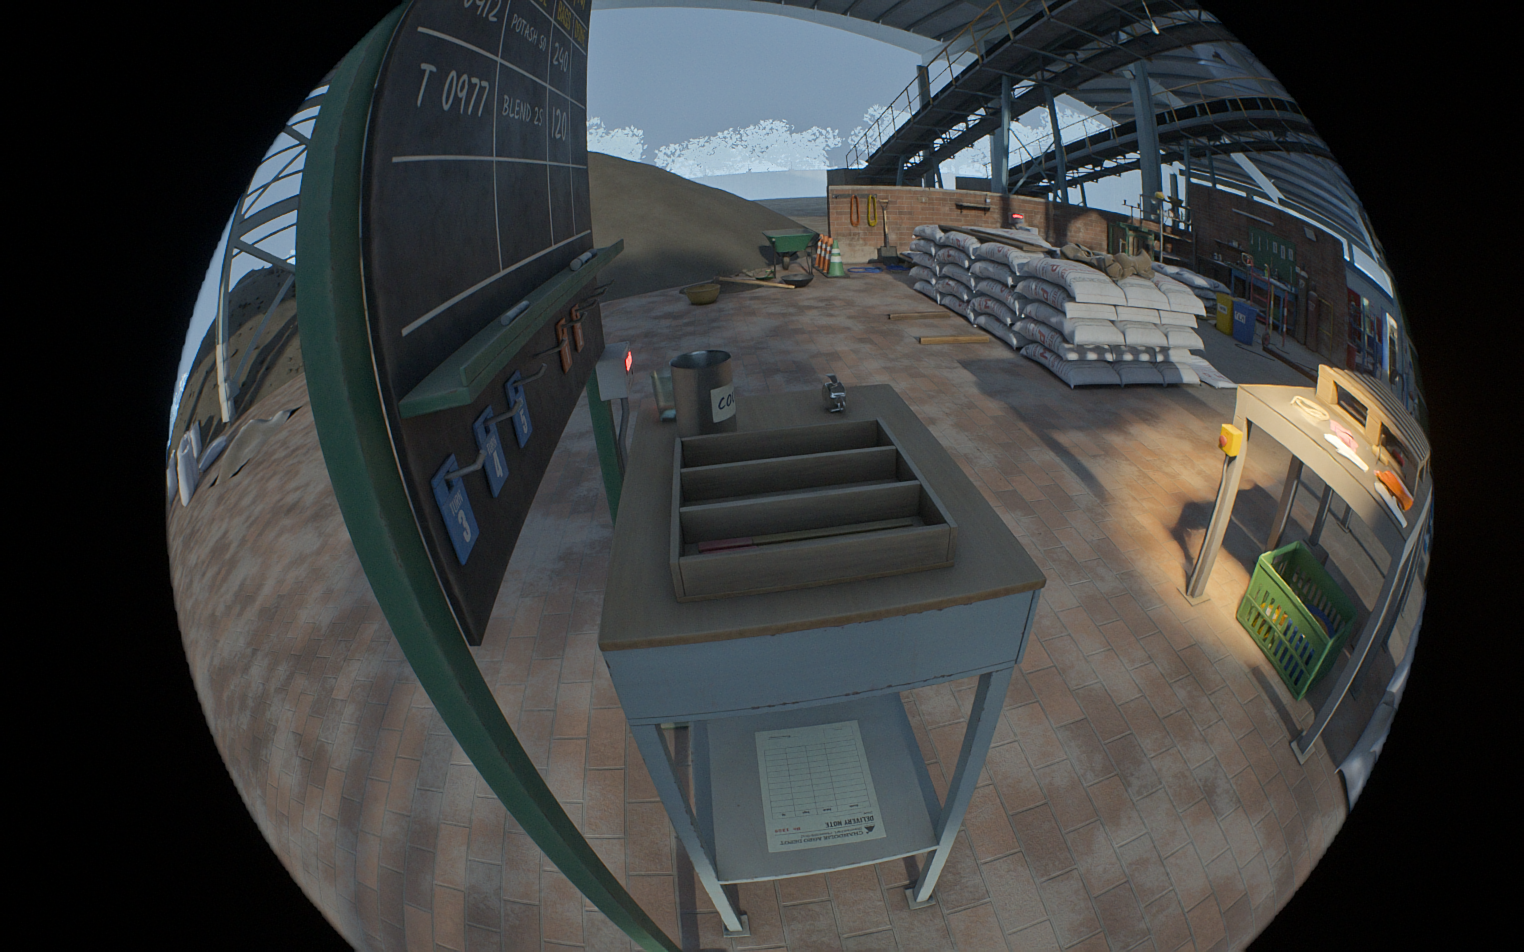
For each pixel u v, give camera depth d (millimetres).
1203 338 5485
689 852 789
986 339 4733
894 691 652
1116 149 10925
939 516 638
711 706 619
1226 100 6057
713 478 749
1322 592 1452
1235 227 7512
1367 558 1801
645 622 575
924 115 10691
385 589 319
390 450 311
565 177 753
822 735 1160
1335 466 1048
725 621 575
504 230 505
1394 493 806
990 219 8472
